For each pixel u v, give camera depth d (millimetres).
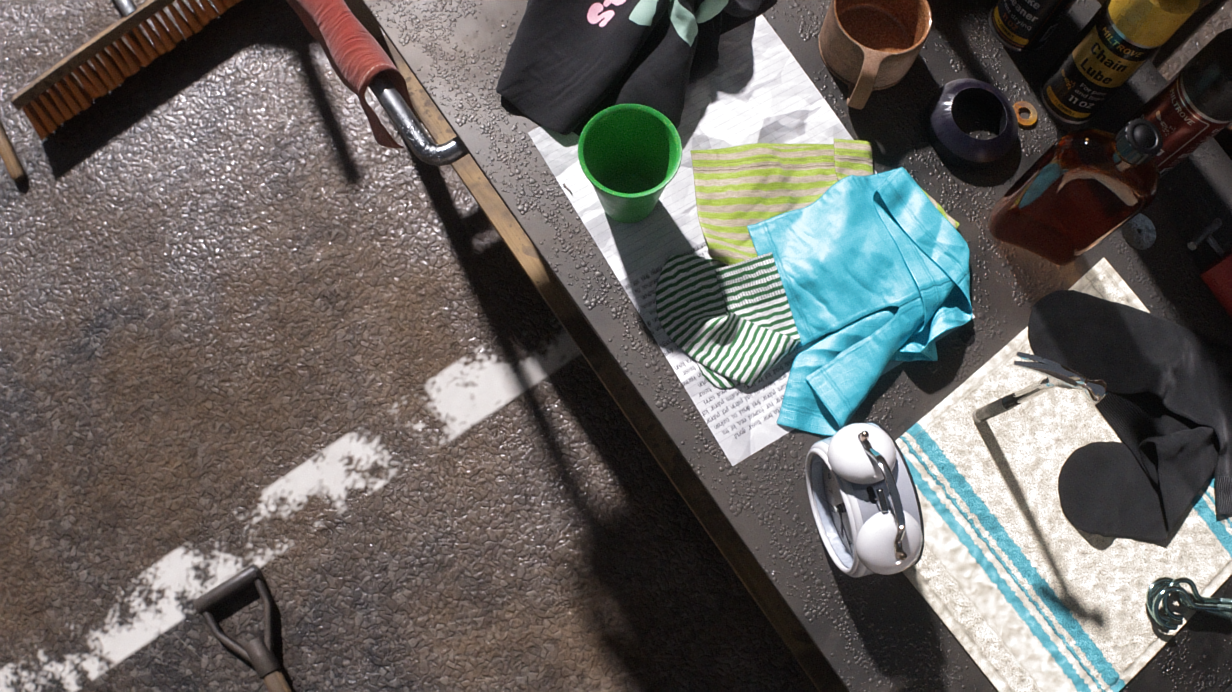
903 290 804
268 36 1856
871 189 840
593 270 835
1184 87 721
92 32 1863
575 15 882
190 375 1686
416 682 1563
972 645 757
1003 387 809
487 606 1596
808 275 815
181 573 1600
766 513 786
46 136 1804
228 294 1724
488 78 880
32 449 1650
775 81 881
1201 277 825
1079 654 754
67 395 1675
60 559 1602
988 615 763
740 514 786
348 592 1598
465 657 1575
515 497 1640
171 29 1774
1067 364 811
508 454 1658
